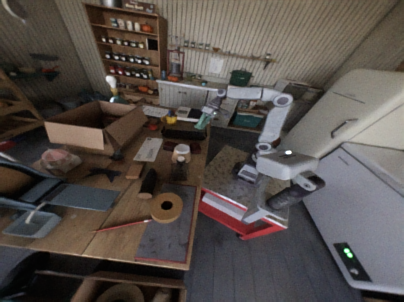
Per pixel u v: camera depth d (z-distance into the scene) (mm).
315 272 990
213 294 833
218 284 872
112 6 1746
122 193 543
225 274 916
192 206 533
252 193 810
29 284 741
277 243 1115
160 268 809
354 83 1212
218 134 2479
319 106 1528
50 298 724
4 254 855
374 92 1045
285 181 929
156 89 2650
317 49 2057
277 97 521
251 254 1029
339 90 1337
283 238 1153
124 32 2128
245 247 1061
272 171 243
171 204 507
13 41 1671
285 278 940
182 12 1905
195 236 1078
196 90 2168
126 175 584
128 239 421
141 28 1927
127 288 706
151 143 833
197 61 2343
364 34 1884
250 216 377
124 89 2571
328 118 1376
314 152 1444
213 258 978
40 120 1747
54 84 2221
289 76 2372
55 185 464
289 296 869
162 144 842
